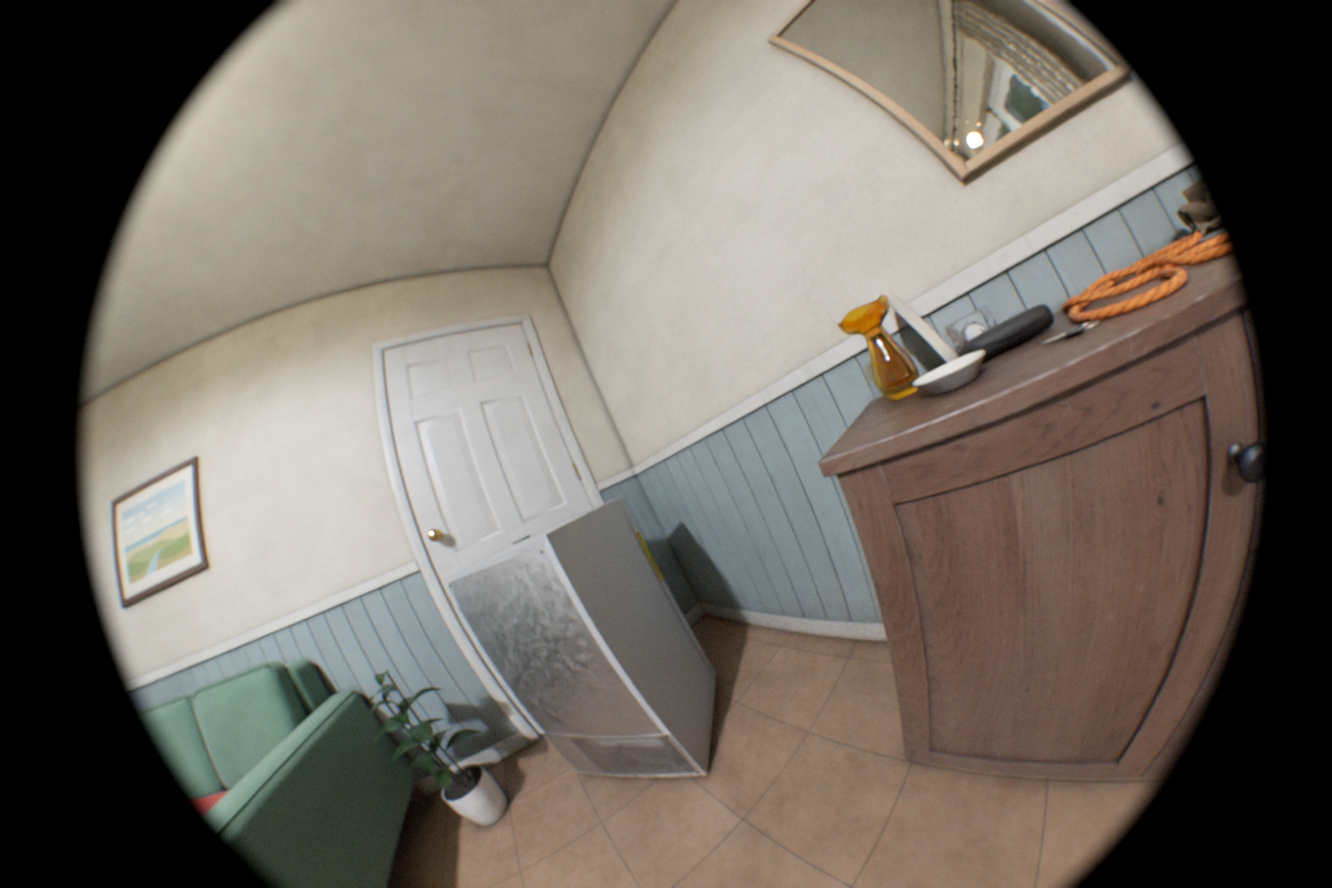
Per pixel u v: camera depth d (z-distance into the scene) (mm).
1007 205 184
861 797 243
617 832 324
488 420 1155
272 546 402
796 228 537
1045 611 113
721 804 364
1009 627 147
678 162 670
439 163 604
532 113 614
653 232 869
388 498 794
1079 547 89
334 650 449
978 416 156
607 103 697
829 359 596
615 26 343
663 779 490
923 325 334
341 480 680
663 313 980
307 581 473
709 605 1367
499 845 243
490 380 1199
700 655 876
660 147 684
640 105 637
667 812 373
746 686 781
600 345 1378
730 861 204
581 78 537
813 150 405
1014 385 126
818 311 588
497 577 550
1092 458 79
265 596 318
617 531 804
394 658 594
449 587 595
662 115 609
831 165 399
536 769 581
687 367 983
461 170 698
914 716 242
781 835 234
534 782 517
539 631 532
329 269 617
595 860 236
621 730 504
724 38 317
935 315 389
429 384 1017
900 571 253
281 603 362
